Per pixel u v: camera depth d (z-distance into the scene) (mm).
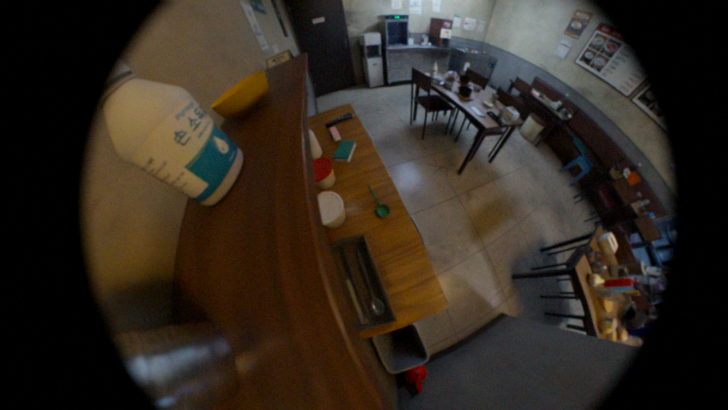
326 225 484
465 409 291
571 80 957
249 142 147
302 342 62
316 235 92
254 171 121
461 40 2051
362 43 1801
